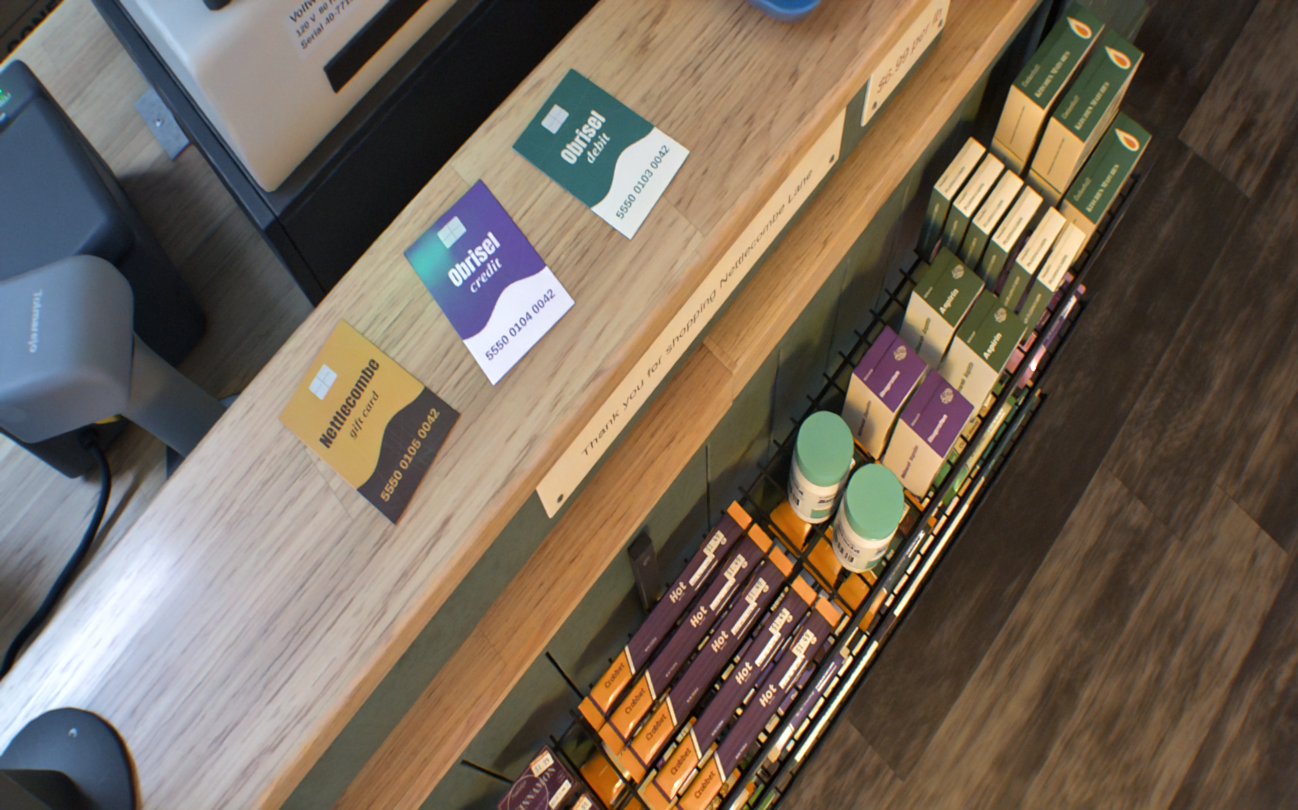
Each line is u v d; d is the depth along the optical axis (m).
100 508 0.609
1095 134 0.817
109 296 0.448
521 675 0.596
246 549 0.415
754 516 1.106
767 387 0.815
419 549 0.408
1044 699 1.382
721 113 0.470
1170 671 1.373
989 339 0.760
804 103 0.468
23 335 0.427
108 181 0.619
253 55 0.499
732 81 0.476
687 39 0.489
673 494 0.757
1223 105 1.711
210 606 0.408
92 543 0.614
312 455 0.428
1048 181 0.833
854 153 0.658
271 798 0.381
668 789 0.726
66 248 0.534
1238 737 1.327
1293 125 1.681
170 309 0.612
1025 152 0.834
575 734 0.969
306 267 0.608
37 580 0.609
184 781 0.382
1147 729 1.349
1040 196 0.853
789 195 0.589
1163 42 1.774
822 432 0.736
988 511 1.491
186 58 0.475
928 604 1.452
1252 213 1.625
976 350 0.758
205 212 0.700
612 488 0.591
